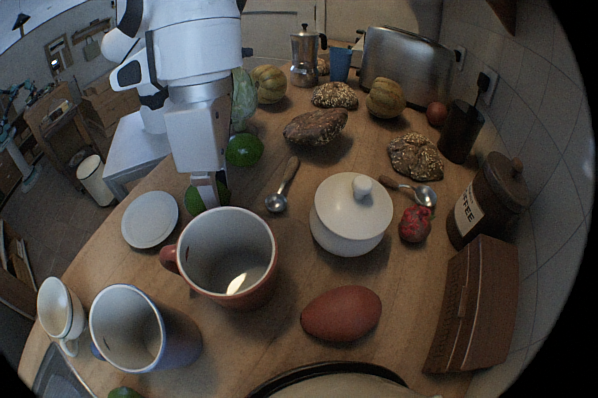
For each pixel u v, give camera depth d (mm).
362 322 138
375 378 93
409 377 111
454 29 476
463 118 276
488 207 155
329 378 108
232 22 152
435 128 418
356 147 378
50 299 139
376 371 121
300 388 101
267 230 171
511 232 155
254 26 1208
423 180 304
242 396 125
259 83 449
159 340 162
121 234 269
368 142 387
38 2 961
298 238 263
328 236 210
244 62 1425
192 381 134
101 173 1287
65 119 1134
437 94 415
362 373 115
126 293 141
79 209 1390
